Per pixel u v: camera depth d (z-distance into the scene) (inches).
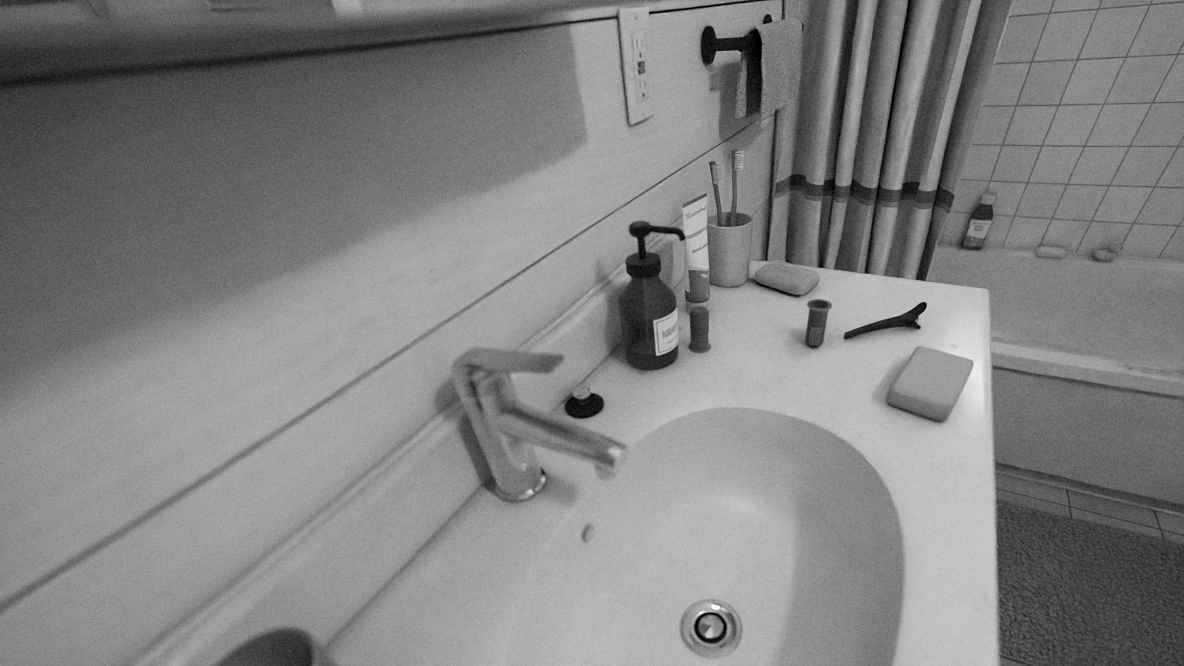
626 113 24.07
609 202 24.61
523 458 18.12
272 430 13.03
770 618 20.43
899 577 16.21
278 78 11.39
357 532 15.05
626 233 26.77
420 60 14.24
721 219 29.10
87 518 10.31
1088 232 64.54
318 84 12.11
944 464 18.99
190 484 11.71
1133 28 52.81
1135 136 57.48
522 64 17.60
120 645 11.31
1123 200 61.22
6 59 8.15
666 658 19.51
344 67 12.54
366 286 14.41
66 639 10.50
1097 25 53.72
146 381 10.59
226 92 10.65
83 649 10.78
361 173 13.51
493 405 16.21
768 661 19.09
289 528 14.05
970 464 18.89
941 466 18.92
